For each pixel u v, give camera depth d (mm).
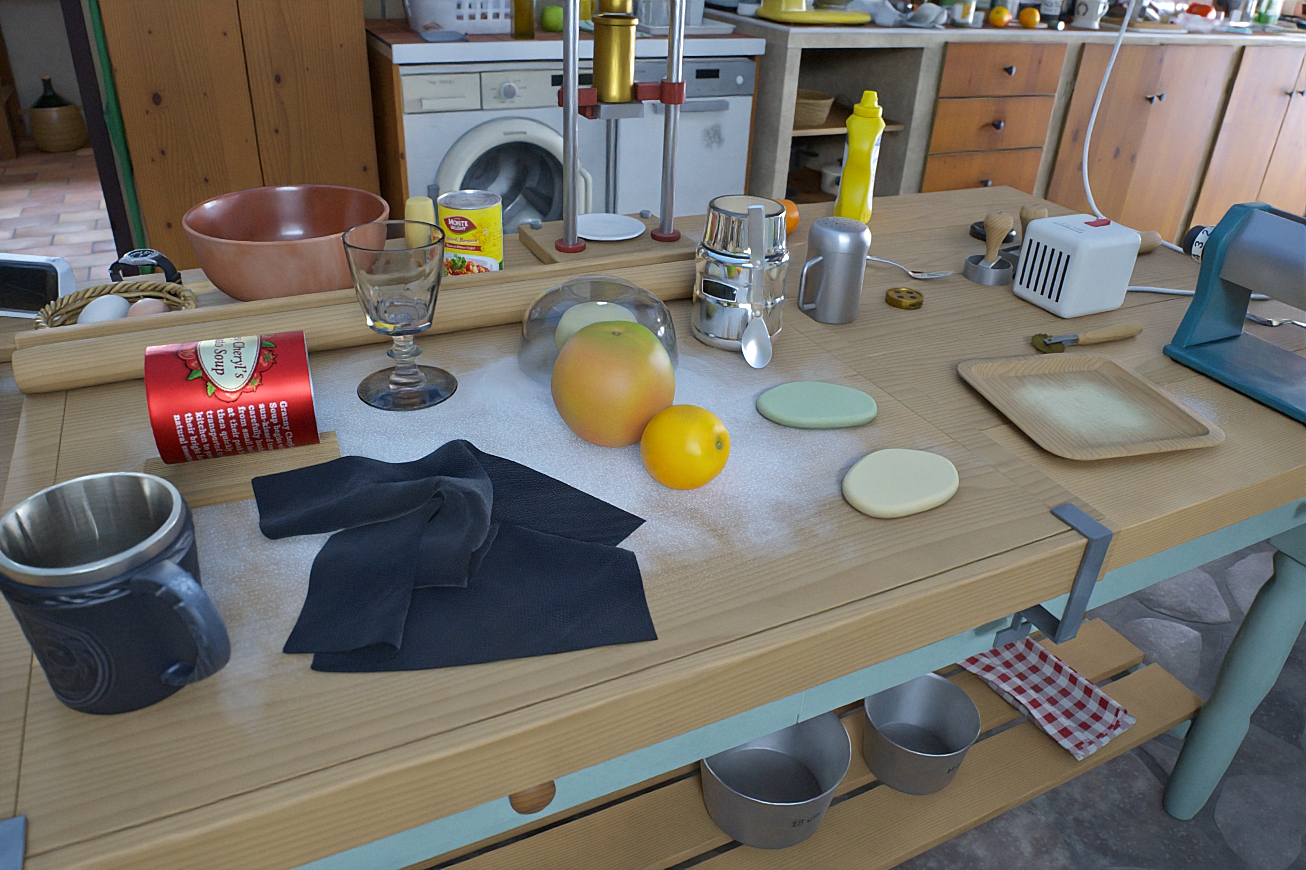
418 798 487
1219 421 900
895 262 1220
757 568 629
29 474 680
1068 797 1464
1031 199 1592
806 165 3579
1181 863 1363
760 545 652
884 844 1155
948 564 643
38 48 4759
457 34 2403
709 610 589
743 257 879
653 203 2815
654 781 1238
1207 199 3888
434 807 496
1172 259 1345
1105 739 1312
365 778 464
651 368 717
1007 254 1253
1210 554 970
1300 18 4684
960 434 805
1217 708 1327
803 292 1026
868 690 784
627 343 717
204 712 494
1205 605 1902
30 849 415
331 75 2395
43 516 491
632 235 1205
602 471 725
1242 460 834
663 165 1180
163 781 454
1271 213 963
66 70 4865
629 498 694
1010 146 3230
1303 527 1156
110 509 515
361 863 597
